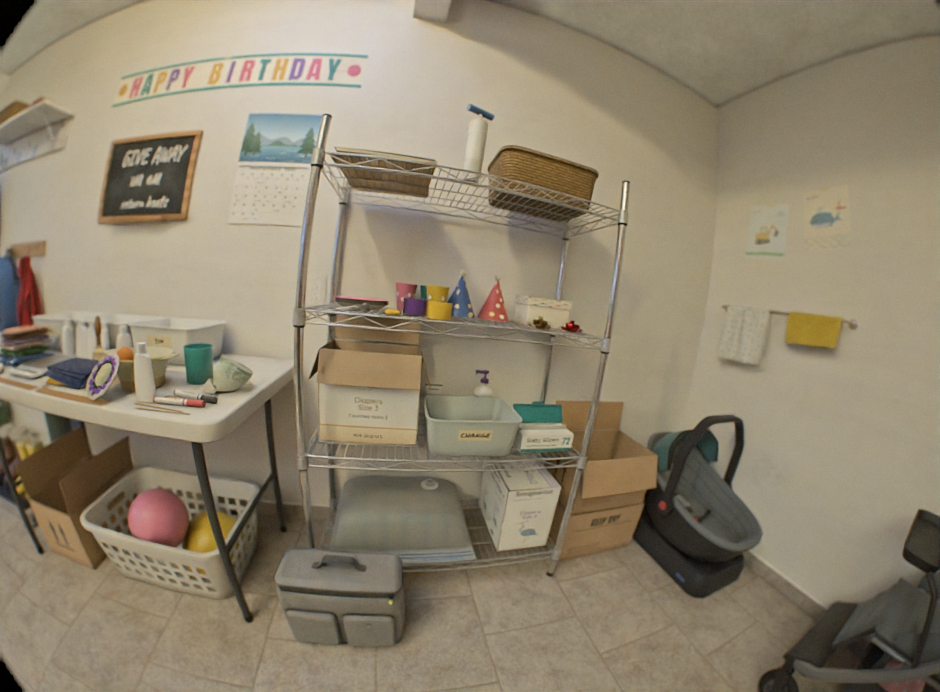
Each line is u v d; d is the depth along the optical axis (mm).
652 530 1239
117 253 787
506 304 1248
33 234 583
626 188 849
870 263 705
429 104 1012
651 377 1516
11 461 518
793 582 831
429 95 1003
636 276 1378
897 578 432
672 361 1536
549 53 1066
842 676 273
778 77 898
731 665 611
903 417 573
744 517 1063
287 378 920
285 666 561
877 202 638
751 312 1197
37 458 480
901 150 483
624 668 678
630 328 1422
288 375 928
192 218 869
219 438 516
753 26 694
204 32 673
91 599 413
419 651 719
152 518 594
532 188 792
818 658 386
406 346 1080
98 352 572
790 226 1035
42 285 656
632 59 1156
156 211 806
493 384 1300
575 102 1143
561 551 1165
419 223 1103
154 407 487
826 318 853
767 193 1128
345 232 1043
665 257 1403
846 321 777
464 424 886
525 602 954
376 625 671
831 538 742
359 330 1035
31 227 569
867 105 554
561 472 1235
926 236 471
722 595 924
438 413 1082
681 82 1228
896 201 561
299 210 978
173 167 790
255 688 464
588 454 1435
